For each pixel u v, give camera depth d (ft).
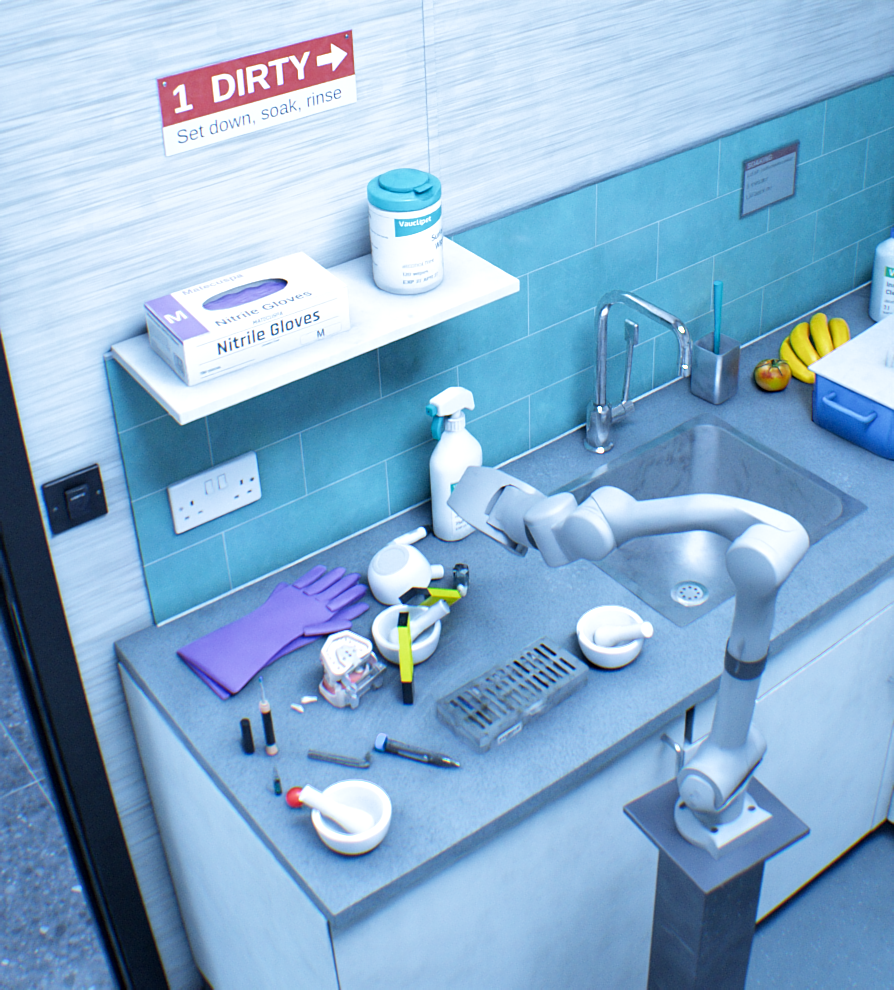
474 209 7.205
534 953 6.382
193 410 5.596
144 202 5.957
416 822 5.611
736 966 5.772
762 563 4.635
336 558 7.212
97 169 5.760
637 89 7.687
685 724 6.590
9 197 5.541
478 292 6.449
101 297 5.969
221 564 6.864
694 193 8.257
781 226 8.930
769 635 4.901
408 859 5.430
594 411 7.945
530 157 7.338
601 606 6.849
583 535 5.152
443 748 5.998
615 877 6.602
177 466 6.495
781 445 8.073
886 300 9.213
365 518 7.404
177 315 5.836
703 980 5.651
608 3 7.332
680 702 6.249
